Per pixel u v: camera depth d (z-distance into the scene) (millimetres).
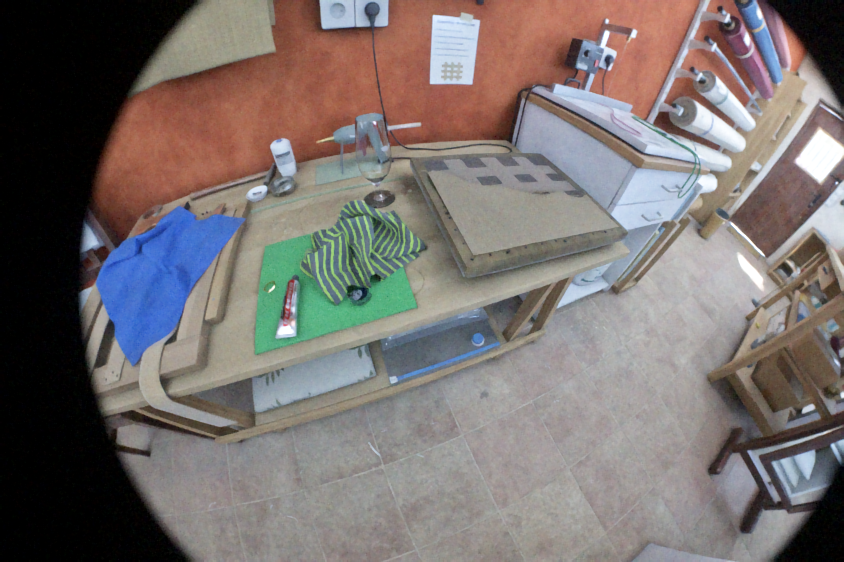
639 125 672
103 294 225
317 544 492
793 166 1695
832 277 596
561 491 722
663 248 1183
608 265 1182
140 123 279
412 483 685
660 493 716
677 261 1717
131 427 451
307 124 577
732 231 2486
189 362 232
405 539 566
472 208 477
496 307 1183
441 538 587
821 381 554
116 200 334
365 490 641
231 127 457
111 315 214
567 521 654
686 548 559
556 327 1163
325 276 368
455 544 579
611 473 770
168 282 309
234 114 438
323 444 701
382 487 658
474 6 498
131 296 246
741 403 998
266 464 601
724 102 954
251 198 473
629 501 700
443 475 719
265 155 572
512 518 652
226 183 500
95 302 209
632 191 593
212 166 493
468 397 906
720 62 908
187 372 235
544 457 797
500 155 669
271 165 605
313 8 352
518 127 871
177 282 300
